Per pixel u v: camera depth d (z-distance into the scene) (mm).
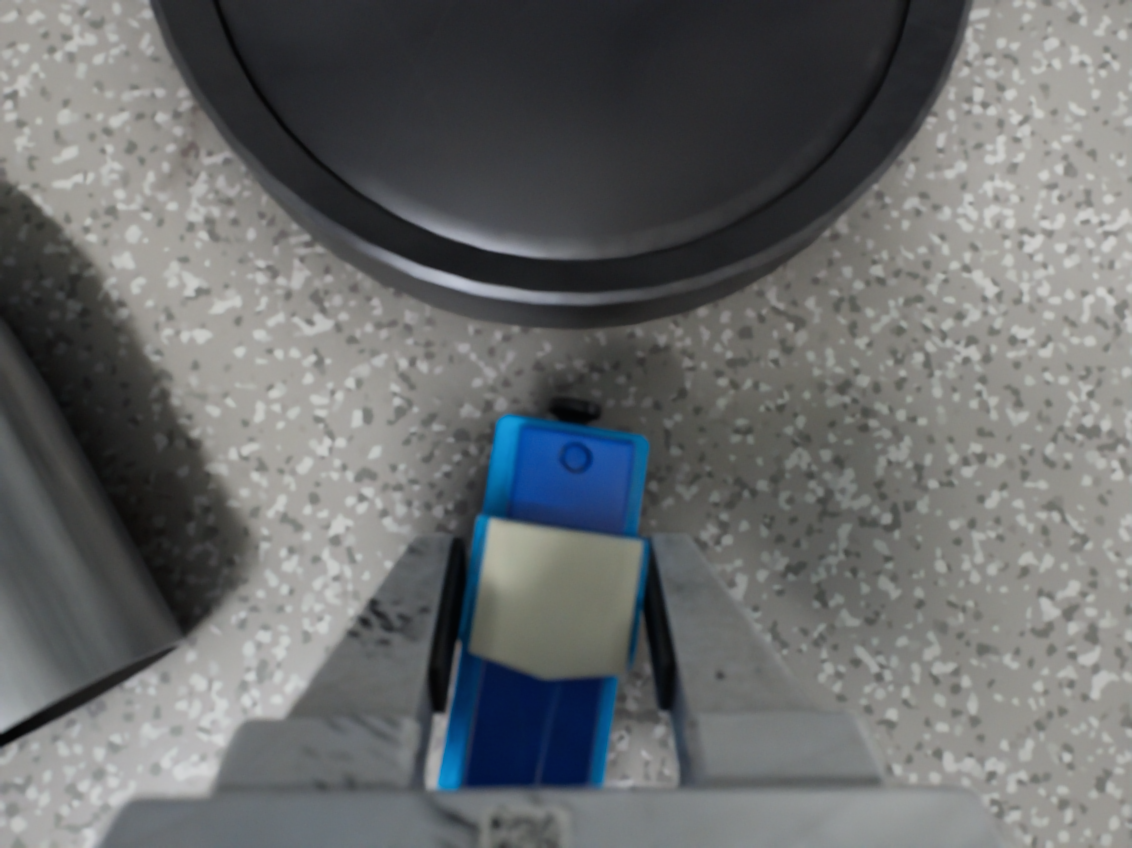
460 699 138
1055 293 183
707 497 172
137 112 176
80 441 166
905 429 177
